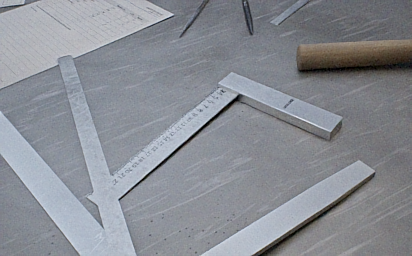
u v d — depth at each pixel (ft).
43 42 2.355
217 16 2.523
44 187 1.584
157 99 1.960
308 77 2.050
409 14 2.466
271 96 1.879
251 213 1.478
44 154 1.720
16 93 2.025
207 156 1.685
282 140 1.738
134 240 1.412
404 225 1.425
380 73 2.056
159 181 1.597
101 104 1.945
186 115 1.840
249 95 1.891
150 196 1.546
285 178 1.590
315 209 1.439
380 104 1.887
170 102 1.941
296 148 1.703
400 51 2.031
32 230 1.454
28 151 1.726
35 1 2.736
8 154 1.717
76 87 2.023
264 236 1.357
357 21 2.428
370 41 2.054
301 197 1.478
